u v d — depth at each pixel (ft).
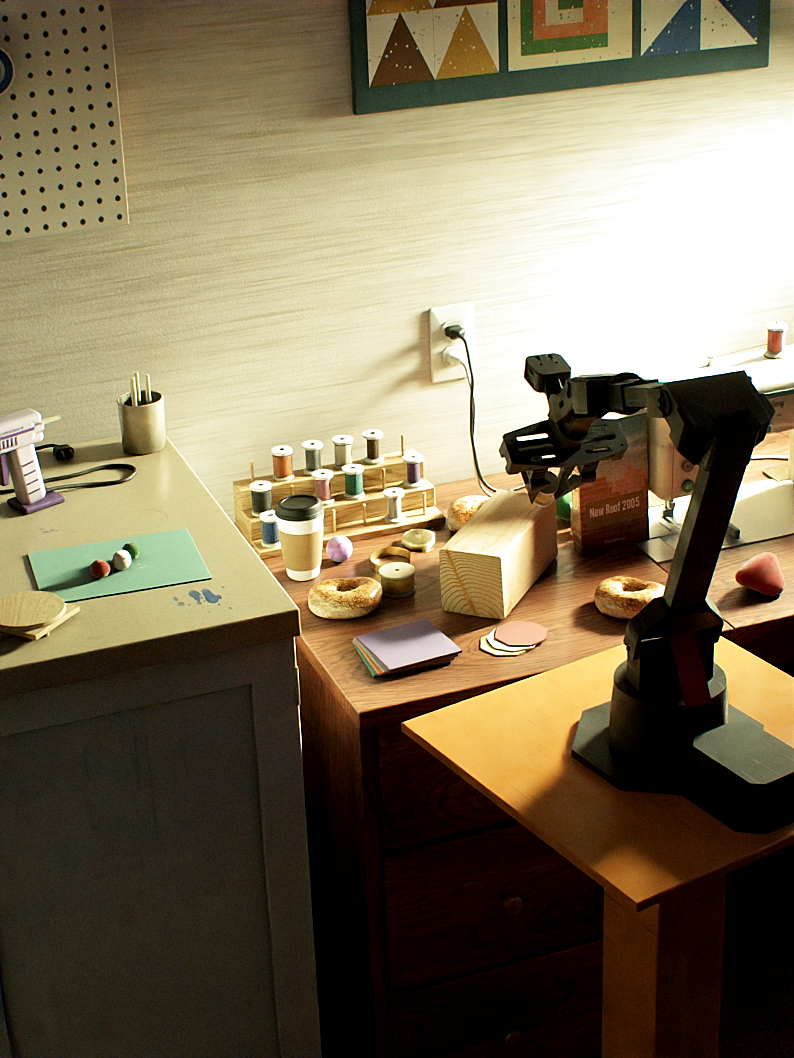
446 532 9.159
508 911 8.313
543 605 8.435
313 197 8.977
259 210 8.906
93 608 7.388
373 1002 8.346
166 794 7.521
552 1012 8.740
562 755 7.048
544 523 8.654
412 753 7.948
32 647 7.117
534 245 9.471
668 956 7.226
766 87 9.609
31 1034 7.704
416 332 9.415
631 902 6.228
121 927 7.670
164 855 7.619
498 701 7.424
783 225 9.935
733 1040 9.484
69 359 8.841
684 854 6.443
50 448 8.890
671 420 6.274
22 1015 7.656
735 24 9.369
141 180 8.658
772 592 8.389
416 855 8.145
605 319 9.763
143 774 7.453
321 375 9.319
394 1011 8.411
